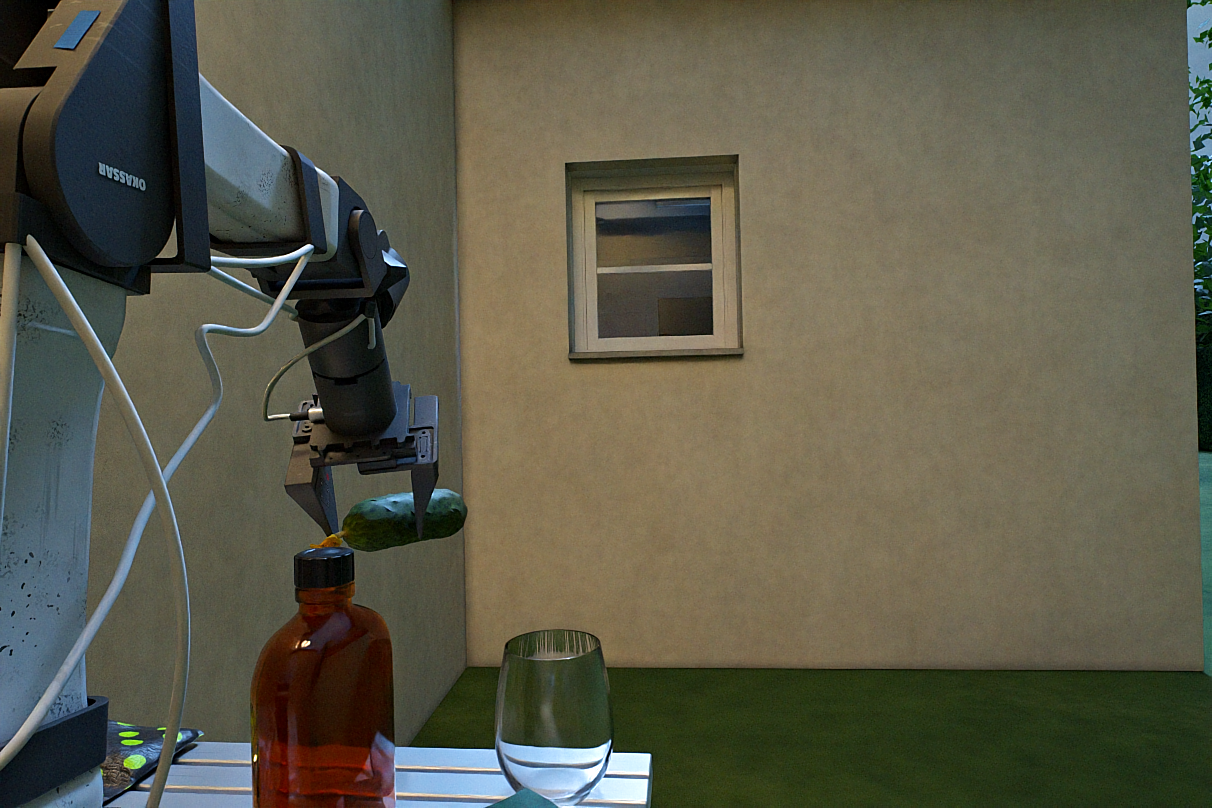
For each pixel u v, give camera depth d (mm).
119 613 1140
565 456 3069
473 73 3104
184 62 304
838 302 2982
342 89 1996
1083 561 2905
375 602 2141
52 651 261
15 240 232
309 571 407
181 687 257
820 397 2987
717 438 3019
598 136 3061
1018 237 2927
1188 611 2873
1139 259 2891
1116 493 2895
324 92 1887
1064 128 2914
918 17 2960
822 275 2987
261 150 410
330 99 1921
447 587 2848
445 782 587
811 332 2990
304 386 1746
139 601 1184
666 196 3287
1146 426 2887
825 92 2988
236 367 1469
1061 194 2914
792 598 2994
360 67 2122
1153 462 2885
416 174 2593
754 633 3006
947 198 2949
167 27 296
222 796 574
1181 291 2878
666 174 3258
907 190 2961
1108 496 2898
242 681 1464
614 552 3052
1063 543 2911
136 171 278
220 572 1400
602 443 3057
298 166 441
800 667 2991
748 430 3009
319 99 1858
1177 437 2878
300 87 1760
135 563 1177
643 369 3044
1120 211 2897
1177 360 2879
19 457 250
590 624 3059
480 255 3100
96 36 263
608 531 3054
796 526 2993
